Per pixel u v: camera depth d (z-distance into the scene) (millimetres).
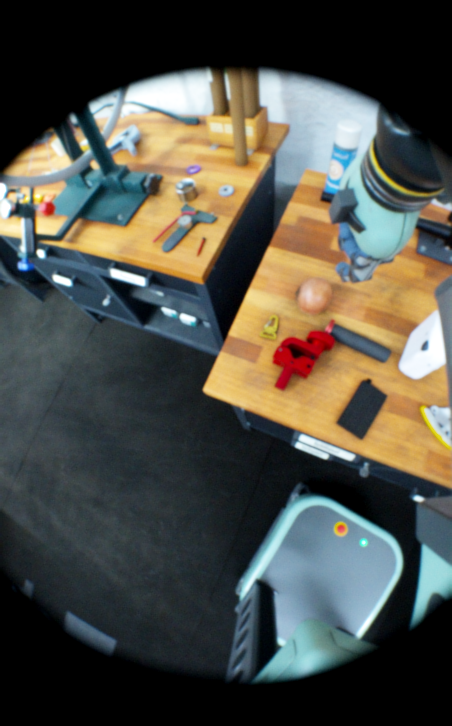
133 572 1180
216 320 898
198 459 1317
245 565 1153
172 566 1177
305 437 589
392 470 739
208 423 1367
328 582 884
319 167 966
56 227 745
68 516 1285
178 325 1303
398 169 135
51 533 1264
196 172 747
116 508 1280
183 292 809
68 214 741
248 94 616
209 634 1068
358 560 897
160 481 1302
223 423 1360
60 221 751
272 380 535
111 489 1310
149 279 763
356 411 491
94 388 1488
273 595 870
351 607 847
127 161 811
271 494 1237
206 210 695
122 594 1151
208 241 660
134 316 1220
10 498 1337
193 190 688
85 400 1471
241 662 513
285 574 908
